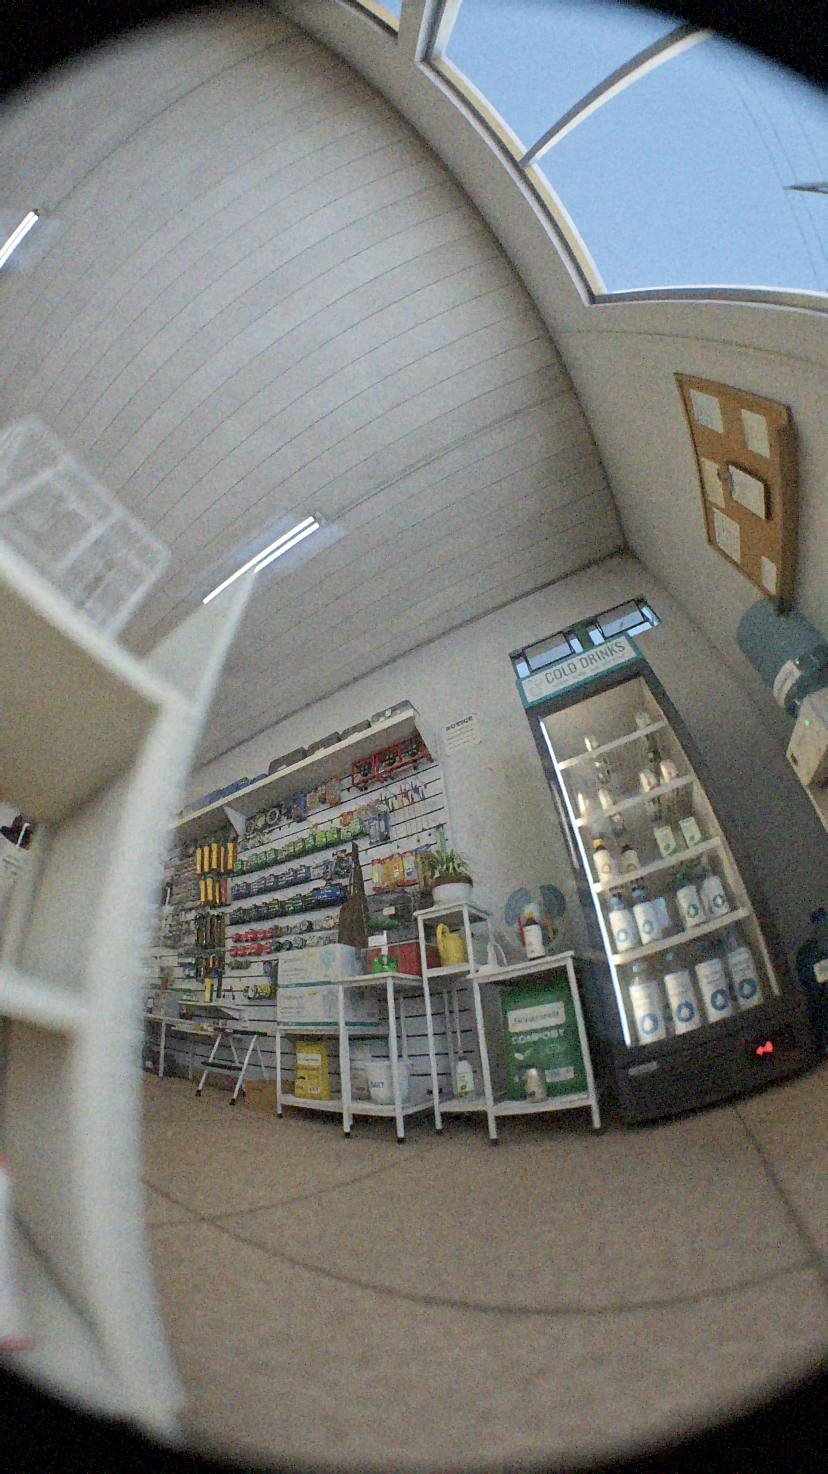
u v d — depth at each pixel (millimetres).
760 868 1479
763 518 1065
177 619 3200
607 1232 320
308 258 1357
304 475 2468
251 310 1560
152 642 3334
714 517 1441
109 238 875
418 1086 1695
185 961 2957
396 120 610
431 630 3573
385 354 1900
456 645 3447
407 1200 591
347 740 2986
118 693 345
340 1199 592
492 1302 199
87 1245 71
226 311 1530
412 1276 280
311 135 650
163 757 343
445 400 2156
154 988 3089
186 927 3232
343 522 2769
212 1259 259
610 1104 1174
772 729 1745
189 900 3400
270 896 2966
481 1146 982
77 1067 164
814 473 716
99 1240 79
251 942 2805
